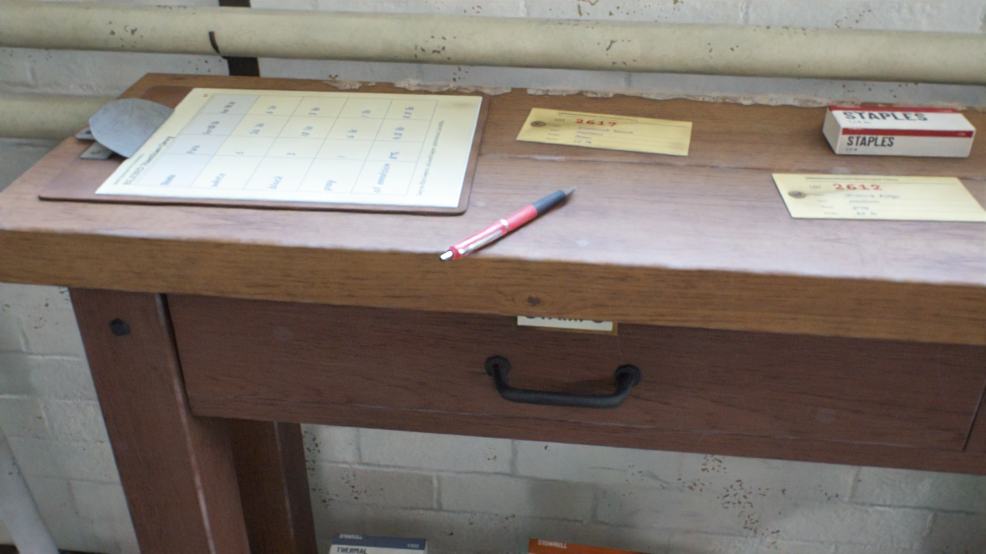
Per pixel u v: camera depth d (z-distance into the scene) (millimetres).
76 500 1397
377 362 752
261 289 672
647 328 707
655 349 716
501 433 782
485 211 688
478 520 1326
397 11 962
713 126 820
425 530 1348
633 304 644
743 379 721
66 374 1270
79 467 1360
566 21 897
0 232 672
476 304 658
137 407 799
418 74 994
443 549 1364
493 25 898
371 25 908
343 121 817
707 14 929
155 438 815
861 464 756
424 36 902
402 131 798
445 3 952
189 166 740
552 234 659
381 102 854
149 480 843
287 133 795
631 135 800
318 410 791
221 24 921
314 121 817
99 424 1311
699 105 861
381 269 652
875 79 882
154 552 893
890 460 751
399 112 834
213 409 804
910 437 732
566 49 892
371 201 690
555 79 980
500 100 871
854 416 728
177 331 759
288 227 667
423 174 728
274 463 1080
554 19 900
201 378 782
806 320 635
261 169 736
